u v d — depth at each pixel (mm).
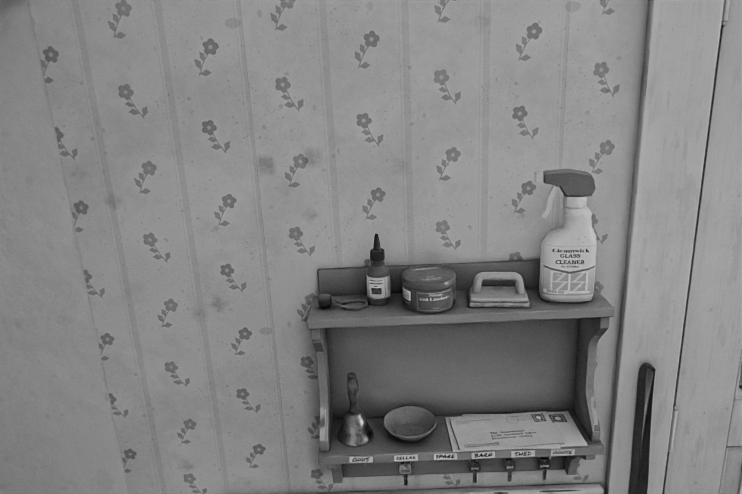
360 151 1021
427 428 1109
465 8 951
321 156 1024
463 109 999
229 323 1120
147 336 1129
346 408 1162
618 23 957
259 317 1116
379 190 1041
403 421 1138
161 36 965
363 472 1201
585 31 961
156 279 1094
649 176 1013
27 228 1066
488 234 1065
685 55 953
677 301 1083
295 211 1053
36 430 1194
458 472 1200
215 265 1085
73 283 1098
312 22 958
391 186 1039
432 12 953
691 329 1122
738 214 1053
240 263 1084
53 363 1148
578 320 1103
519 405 1159
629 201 1046
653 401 1146
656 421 1160
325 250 1075
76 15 956
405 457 1062
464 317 987
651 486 1206
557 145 1016
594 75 981
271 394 1166
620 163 1025
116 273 1090
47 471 1224
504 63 976
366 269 1074
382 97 993
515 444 1059
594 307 986
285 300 1105
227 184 1039
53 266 1088
